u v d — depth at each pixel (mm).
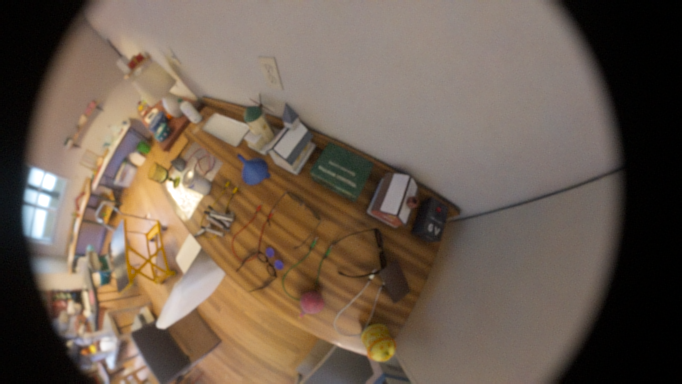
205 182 489
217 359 798
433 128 254
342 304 386
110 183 1287
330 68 262
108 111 853
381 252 413
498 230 244
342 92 311
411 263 417
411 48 149
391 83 227
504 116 125
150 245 1212
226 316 1007
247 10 167
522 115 98
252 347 903
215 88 543
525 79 63
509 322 97
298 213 485
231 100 592
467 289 256
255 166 495
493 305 156
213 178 539
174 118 727
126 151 1498
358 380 625
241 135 599
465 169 275
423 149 321
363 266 425
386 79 225
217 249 446
